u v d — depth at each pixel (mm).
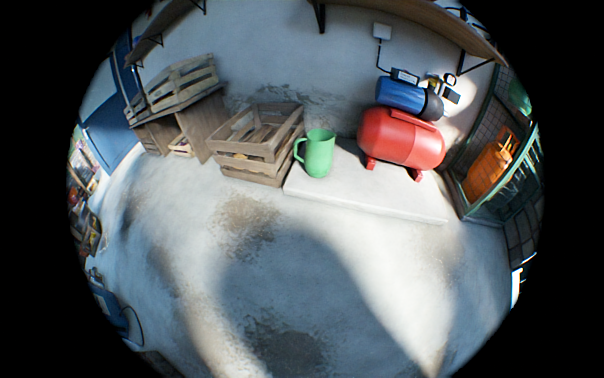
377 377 136
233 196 666
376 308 352
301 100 770
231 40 486
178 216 575
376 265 460
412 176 672
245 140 865
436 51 281
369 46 426
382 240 523
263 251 505
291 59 578
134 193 657
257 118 896
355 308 363
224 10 296
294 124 886
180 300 317
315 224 580
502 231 370
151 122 678
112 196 611
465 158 619
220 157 616
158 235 487
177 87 413
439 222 512
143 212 560
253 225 573
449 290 313
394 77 383
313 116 838
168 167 835
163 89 392
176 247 469
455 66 275
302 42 489
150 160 937
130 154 1155
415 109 432
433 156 488
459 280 324
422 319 272
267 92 767
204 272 423
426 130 471
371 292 395
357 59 501
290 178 658
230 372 152
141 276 311
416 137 483
